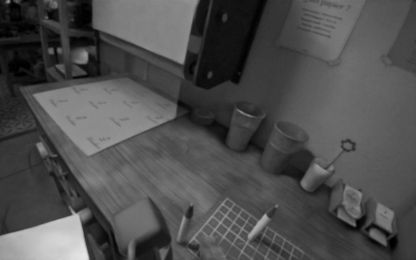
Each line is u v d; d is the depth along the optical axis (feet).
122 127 2.204
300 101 2.183
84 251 1.092
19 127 5.542
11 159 4.466
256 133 2.682
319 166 1.992
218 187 1.758
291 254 1.313
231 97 2.751
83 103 2.451
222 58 1.999
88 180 1.481
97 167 1.618
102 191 1.431
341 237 1.529
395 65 1.525
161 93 3.309
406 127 1.601
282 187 1.947
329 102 1.993
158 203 1.467
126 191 1.488
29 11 6.790
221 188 1.755
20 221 3.307
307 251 1.355
